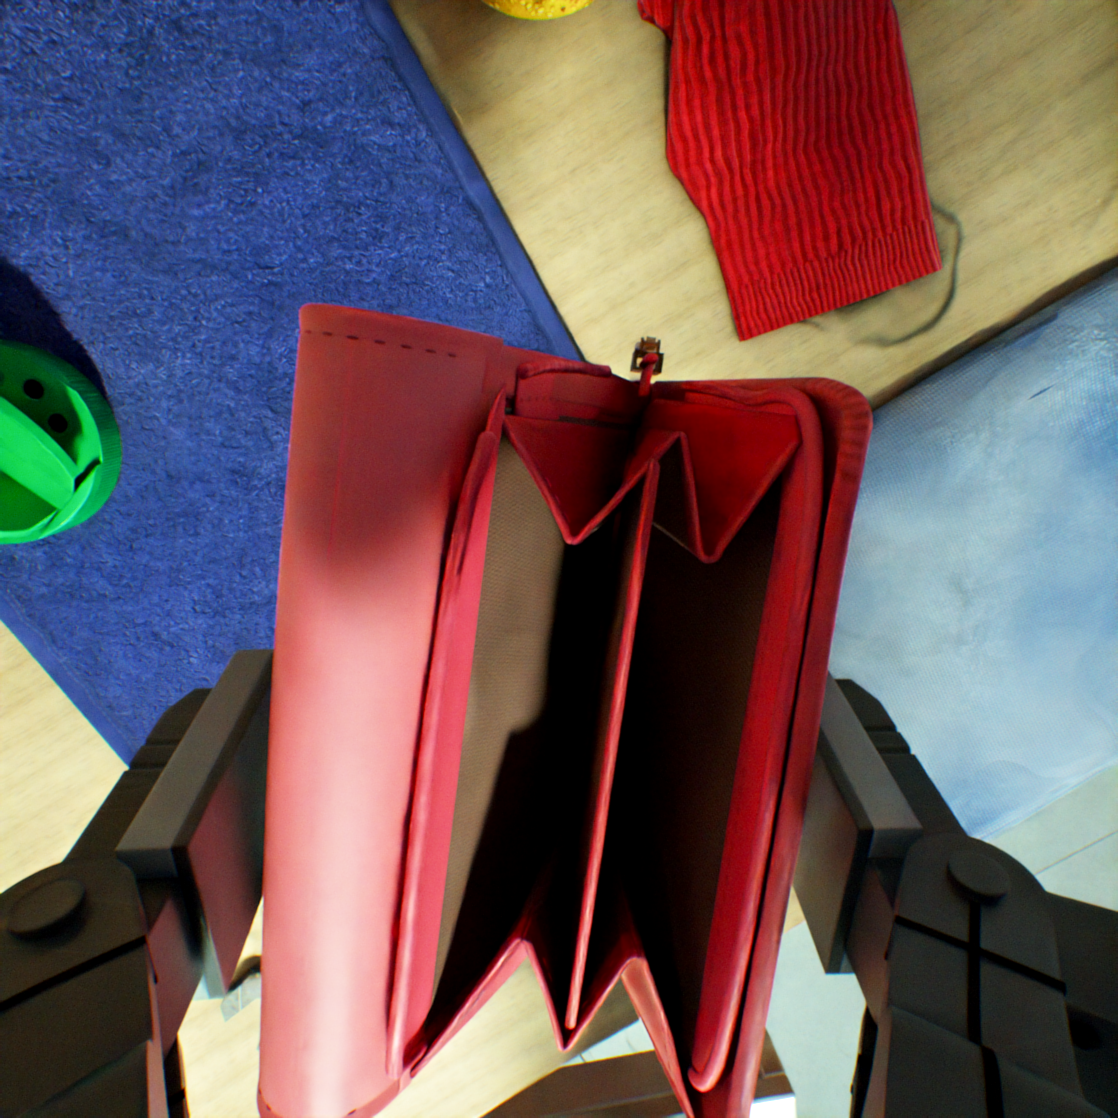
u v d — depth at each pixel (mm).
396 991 93
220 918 85
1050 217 308
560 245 288
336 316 80
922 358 315
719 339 303
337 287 277
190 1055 348
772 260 294
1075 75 297
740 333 300
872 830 81
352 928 94
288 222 271
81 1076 58
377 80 265
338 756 89
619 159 283
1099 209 310
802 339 307
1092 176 306
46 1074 59
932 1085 53
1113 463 329
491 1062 369
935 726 349
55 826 316
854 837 82
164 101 259
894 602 333
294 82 262
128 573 292
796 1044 1543
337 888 92
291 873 92
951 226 304
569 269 290
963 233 305
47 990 64
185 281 271
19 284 266
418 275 280
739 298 295
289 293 276
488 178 280
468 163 274
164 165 263
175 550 292
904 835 81
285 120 264
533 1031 368
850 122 285
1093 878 1533
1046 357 308
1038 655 348
